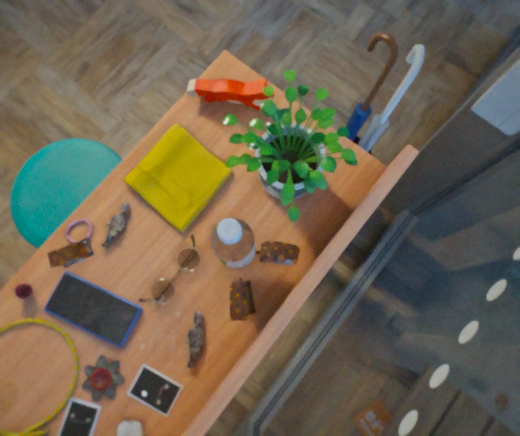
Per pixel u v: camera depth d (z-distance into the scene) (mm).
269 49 1867
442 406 949
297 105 818
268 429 1509
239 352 712
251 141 594
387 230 1604
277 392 1420
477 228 1672
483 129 957
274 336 612
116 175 787
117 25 1901
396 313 1598
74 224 766
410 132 1770
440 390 957
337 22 1896
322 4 1919
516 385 1537
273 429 1509
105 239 759
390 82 1825
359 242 1662
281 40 1877
